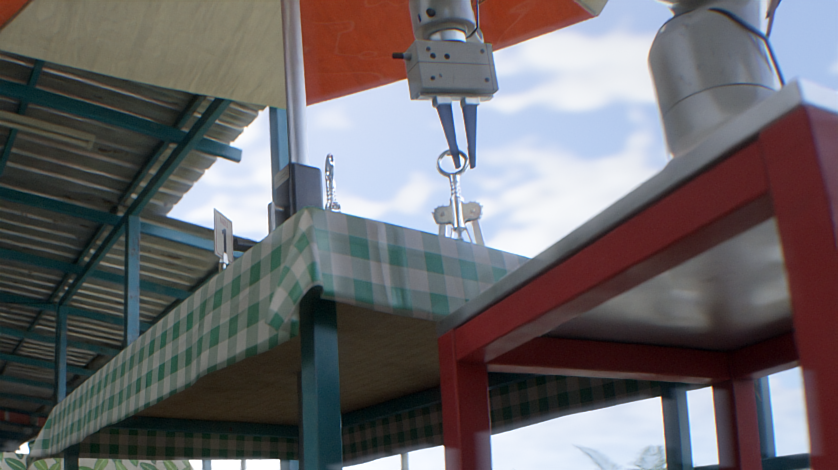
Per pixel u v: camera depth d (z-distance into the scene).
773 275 0.539
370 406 1.807
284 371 1.451
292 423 2.051
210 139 4.295
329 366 0.803
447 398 0.731
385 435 1.845
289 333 0.774
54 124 4.348
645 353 0.755
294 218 0.792
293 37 1.527
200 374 0.974
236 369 1.431
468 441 0.708
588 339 0.749
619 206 0.460
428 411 1.700
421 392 1.634
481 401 0.715
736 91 0.523
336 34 2.350
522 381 1.434
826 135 0.304
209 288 0.990
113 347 8.769
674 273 0.550
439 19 0.951
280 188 1.498
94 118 4.033
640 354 0.754
